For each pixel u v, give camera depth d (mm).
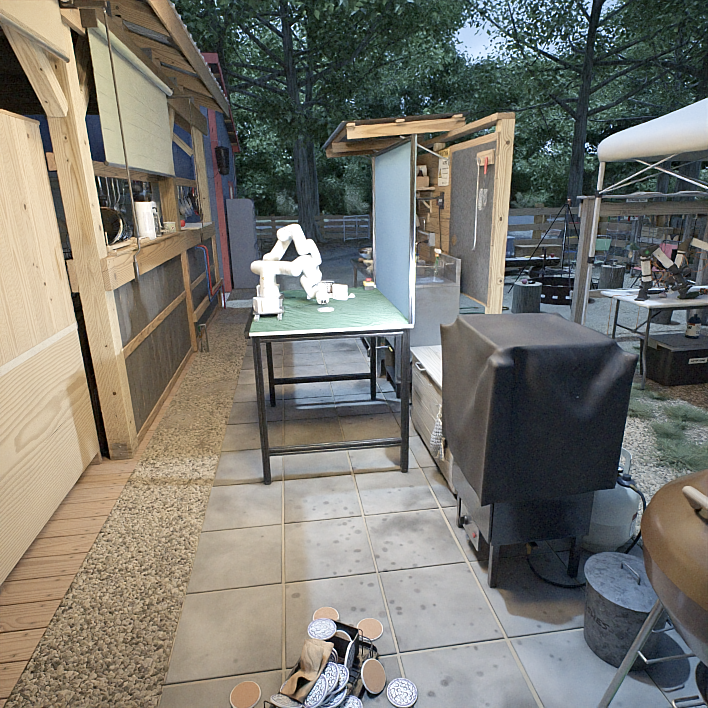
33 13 2094
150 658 1802
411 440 3355
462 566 2209
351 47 18584
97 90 2798
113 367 3005
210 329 6329
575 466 1878
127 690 1687
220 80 8315
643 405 3812
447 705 1610
